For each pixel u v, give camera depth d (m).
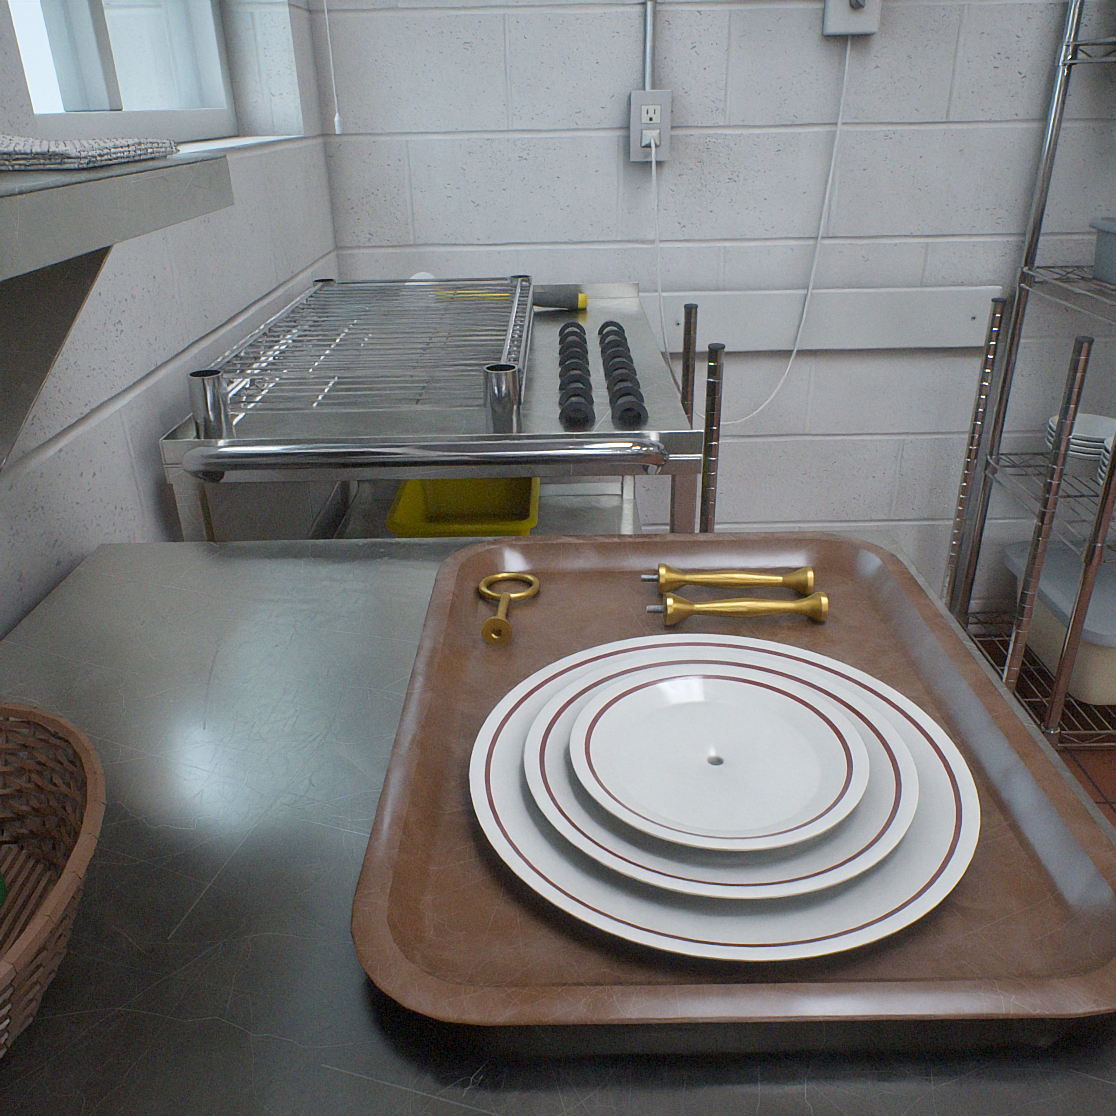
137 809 0.523
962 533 1.911
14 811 0.523
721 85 1.719
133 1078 0.378
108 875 0.478
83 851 0.398
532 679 0.597
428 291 1.441
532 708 0.576
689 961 0.419
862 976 0.410
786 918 0.429
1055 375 1.951
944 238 1.834
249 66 1.572
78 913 0.456
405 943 0.415
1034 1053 0.380
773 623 0.684
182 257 1.089
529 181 1.790
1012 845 0.479
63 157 0.501
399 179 1.788
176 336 1.068
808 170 1.781
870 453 2.024
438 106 1.734
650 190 1.797
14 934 0.439
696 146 1.763
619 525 1.756
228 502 1.224
